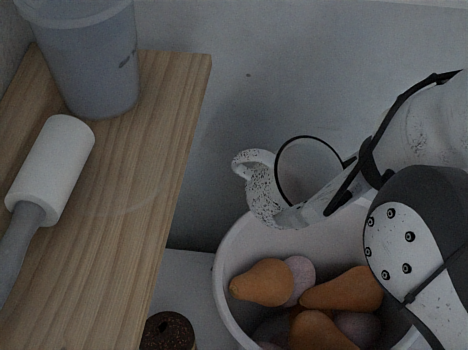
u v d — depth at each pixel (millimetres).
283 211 725
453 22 864
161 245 661
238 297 944
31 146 744
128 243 660
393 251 462
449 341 446
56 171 660
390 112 588
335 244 1057
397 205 463
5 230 675
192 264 1234
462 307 435
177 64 817
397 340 1010
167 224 678
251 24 913
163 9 915
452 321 441
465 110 517
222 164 1136
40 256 655
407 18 870
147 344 1058
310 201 660
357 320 1004
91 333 603
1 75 789
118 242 661
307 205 656
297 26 904
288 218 680
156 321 1082
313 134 1052
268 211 768
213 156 1124
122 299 623
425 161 563
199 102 782
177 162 722
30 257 655
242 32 925
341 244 1053
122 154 732
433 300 448
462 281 434
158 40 957
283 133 1060
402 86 955
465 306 433
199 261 1238
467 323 433
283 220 706
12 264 611
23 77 813
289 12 889
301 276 1031
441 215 443
